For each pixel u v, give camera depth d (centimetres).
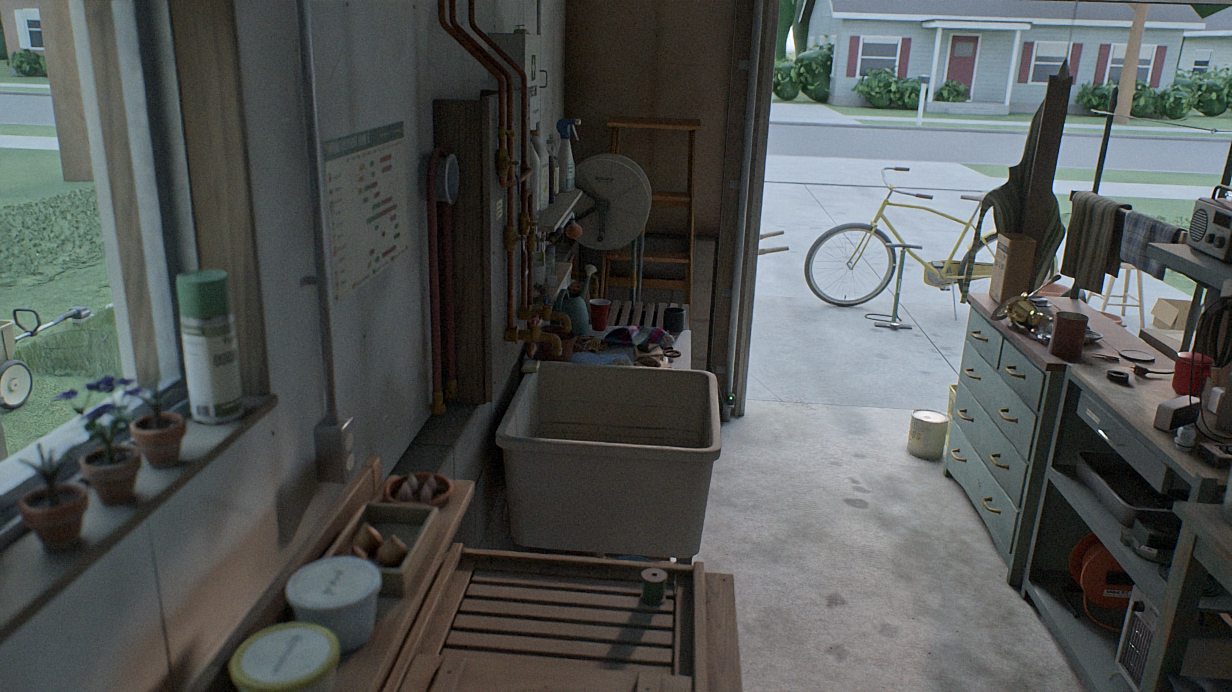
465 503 143.0
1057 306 367.1
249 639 96.7
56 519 89.2
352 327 165.3
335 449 150.5
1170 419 239.7
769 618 302.7
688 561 240.0
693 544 237.7
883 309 669.7
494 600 161.4
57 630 88.9
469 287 221.1
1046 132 362.3
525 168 245.2
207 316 117.7
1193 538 208.6
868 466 415.8
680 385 281.5
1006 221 375.6
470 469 226.0
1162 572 241.6
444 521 136.3
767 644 289.5
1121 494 283.7
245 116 121.0
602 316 333.6
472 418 225.0
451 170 208.7
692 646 149.1
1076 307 366.6
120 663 99.7
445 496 139.5
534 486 234.5
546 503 236.1
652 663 145.9
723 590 164.7
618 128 423.4
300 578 108.0
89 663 94.2
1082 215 353.9
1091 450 307.5
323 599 104.2
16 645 83.3
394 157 183.1
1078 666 273.5
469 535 229.2
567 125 329.6
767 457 421.6
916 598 316.5
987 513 349.8
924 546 350.0
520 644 148.6
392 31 177.9
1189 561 210.0
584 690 135.6
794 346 579.9
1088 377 280.8
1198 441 236.1
